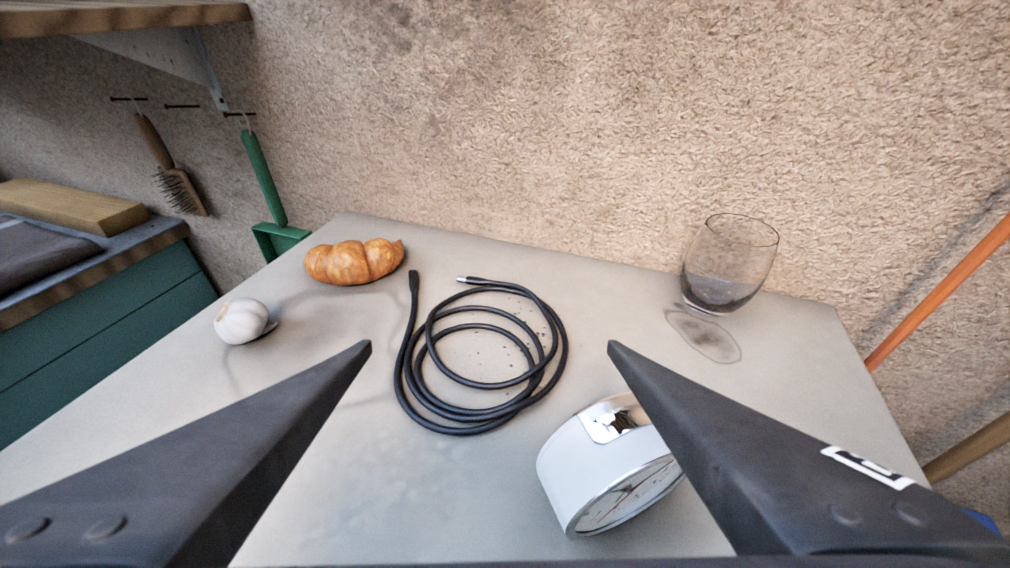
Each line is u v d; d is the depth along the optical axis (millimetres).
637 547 266
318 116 553
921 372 505
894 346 433
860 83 351
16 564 56
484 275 509
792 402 363
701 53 374
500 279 503
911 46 327
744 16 348
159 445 83
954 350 474
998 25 305
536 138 475
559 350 408
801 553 61
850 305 480
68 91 683
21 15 312
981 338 455
